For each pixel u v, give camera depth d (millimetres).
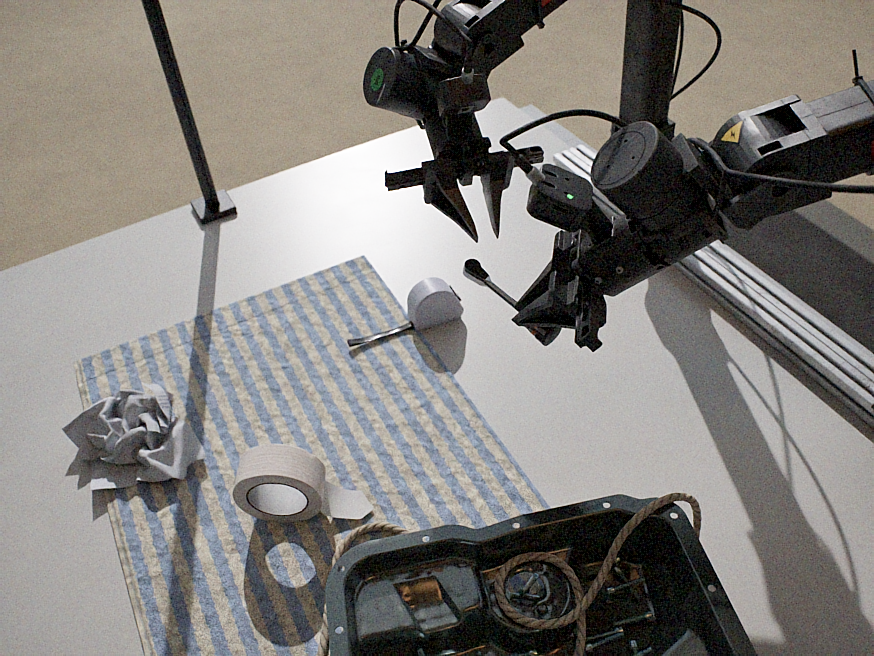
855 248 2266
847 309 2084
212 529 793
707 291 1010
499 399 904
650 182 543
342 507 797
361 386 924
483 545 700
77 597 747
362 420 887
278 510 787
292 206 1204
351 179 1249
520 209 1168
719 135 580
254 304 1039
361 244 1126
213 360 967
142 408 876
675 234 579
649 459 833
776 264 2231
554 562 708
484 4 792
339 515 788
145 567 764
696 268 1012
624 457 836
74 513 818
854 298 2113
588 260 632
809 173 543
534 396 905
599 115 593
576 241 669
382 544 705
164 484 836
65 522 810
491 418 884
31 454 878
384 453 852
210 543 781
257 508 775
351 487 822
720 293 996
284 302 1038
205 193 1172
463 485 817
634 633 685
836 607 702
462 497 806
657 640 673
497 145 1301
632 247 607
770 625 694
